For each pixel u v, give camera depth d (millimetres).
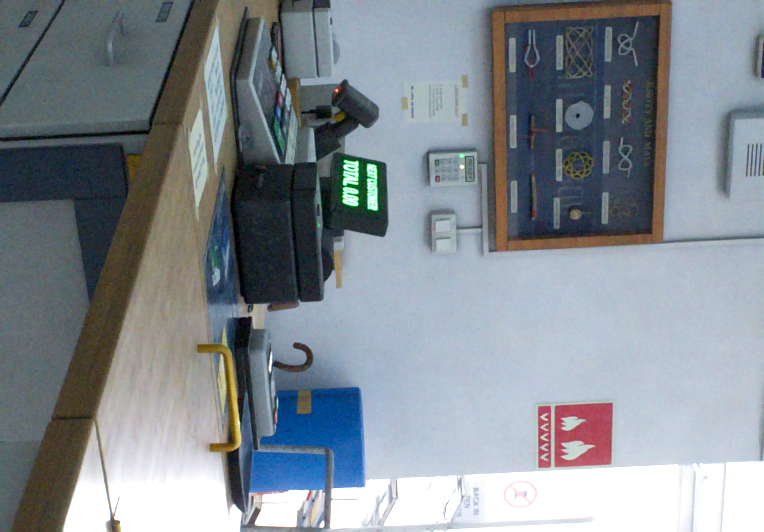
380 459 5596
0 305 1953
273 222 2337
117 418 1328
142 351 1473
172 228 1711
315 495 5935
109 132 1872
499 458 5603
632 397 5489
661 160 4989
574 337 5370
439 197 5112
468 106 4963
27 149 1848
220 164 2217
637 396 5488
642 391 5478
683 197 5126
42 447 1194
